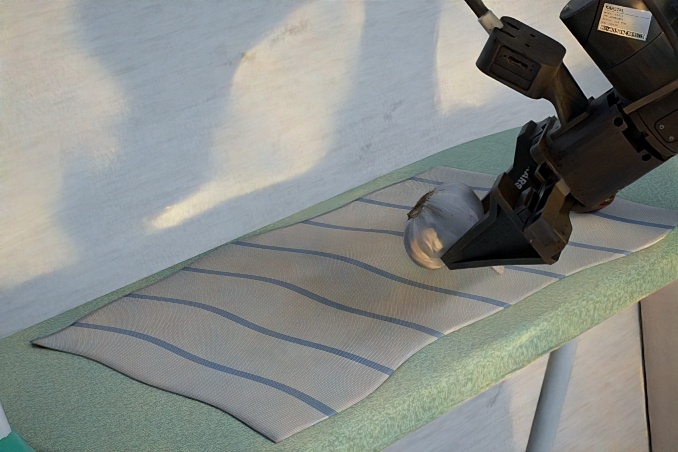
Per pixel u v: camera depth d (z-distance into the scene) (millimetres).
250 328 1190
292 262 1310
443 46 1729
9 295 1392
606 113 1064
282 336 1168
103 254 1456
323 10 1603
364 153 1668
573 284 1193
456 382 1084
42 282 1414
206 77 1511
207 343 1174
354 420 1030
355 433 1025
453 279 1231
